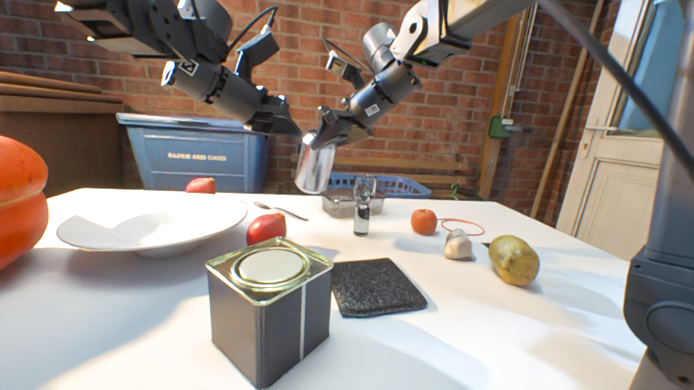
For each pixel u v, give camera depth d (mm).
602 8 1725
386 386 269
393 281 428
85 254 463
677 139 116
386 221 726
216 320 287
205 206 596
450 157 1825
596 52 119
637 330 210
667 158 194
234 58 1476
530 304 417
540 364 309
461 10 305
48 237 510
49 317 324
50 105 937
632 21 1321
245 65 385
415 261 523
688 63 182
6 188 338
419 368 292
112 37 255
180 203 597
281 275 274
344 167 1732
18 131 860
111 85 1419
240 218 505
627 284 212
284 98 395
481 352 319
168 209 571
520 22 1582
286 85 1550
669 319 190
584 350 334
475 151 1845
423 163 1678
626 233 1375
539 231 737
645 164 1298
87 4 229
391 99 418
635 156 1324
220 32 344
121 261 450
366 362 295
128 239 479
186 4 326
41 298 353
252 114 388
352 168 1740
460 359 308
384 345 319
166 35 272
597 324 383
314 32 1501
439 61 386
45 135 953
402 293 400
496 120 1676
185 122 1118
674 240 194
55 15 1309
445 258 544
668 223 196
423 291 429
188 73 321
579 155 1542
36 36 1321
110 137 1283
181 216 572
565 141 1934
